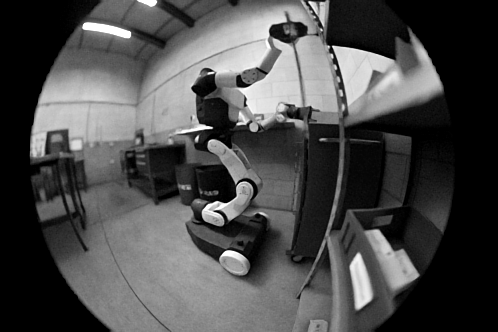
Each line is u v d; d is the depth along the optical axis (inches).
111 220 34.84
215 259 29.41
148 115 102.23
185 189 62.50
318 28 9.13
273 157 57.44
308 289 14.19
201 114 30.94
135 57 87.46
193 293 16.97
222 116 28.58
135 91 109.27
